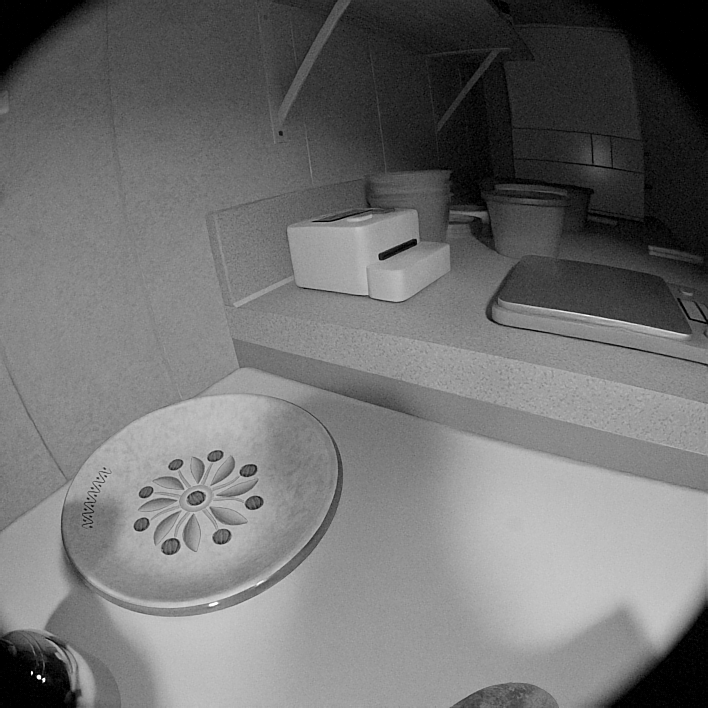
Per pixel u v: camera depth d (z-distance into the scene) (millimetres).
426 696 92
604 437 221
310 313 353
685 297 266
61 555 151
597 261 422
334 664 109
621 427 210
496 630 110
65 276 260
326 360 350
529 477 176
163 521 167
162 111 286
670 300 249
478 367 262
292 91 367
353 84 488
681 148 655
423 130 681
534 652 97
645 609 94
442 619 120
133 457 205
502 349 256
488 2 332
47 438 266
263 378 297
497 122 984
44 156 213
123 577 128
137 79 252
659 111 643
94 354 297
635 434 204
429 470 193
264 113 382
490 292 352
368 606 130
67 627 113
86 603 127
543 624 107
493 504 166
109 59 221
